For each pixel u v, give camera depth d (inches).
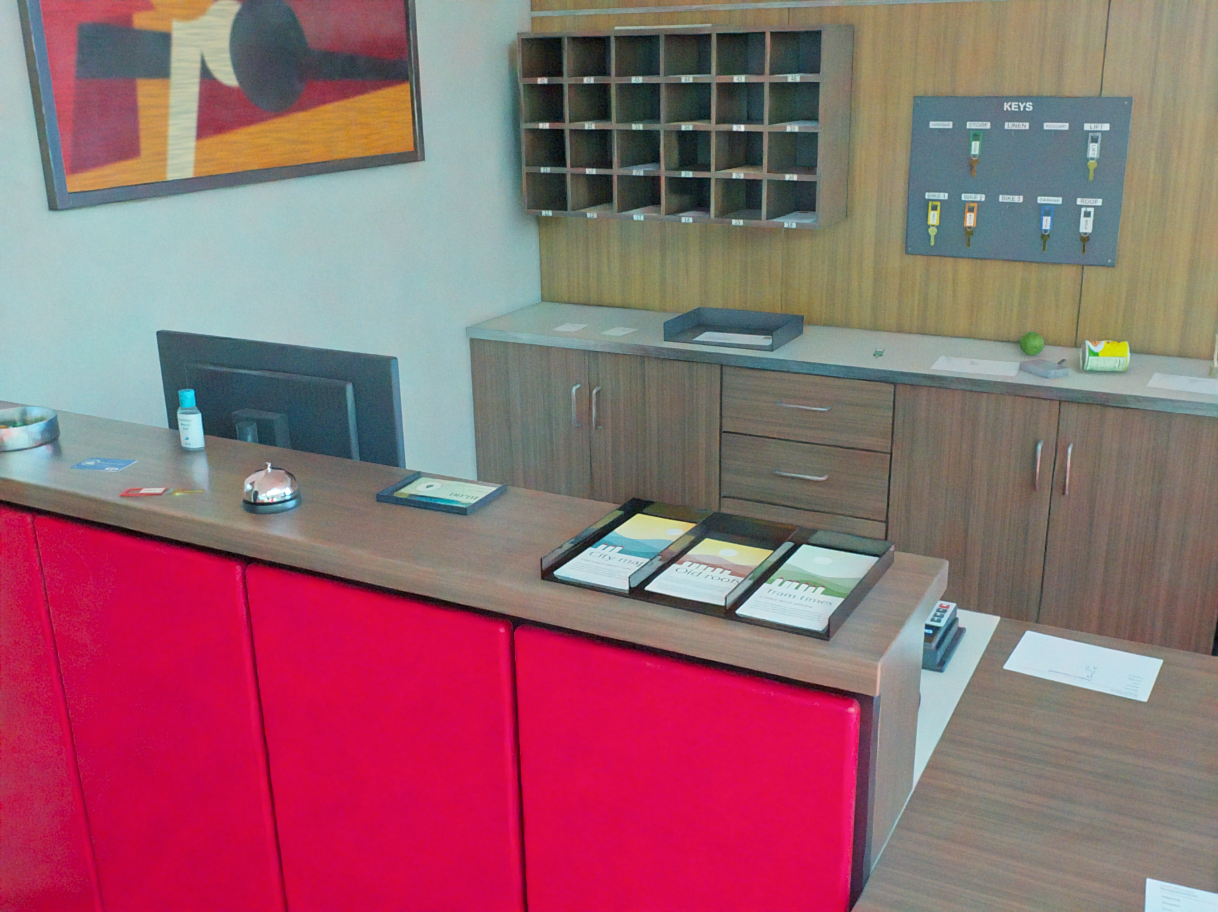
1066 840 57.71
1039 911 52.95
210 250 108.22
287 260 117.02
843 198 135.44
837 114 129.83
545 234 156.50
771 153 130.87
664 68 132.58
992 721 68.17
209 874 76.41
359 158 122.54
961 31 126.05
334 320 124.21
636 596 55.04
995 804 60.61
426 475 71.60
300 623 65.73
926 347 131.22
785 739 53.20
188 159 103.93
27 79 90.04
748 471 133.36
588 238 153.72
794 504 131.87
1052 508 118.78
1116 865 55.84
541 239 156.99
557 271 157.23
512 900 64.17
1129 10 118.25
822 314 142.03
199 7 102.75
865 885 54.94
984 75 126.23
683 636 52.65
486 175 144.87
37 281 93.11
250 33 108.23
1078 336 129.26
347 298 125.54
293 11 112.54
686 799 56.73
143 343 102.96
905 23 128.43
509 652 59.76
